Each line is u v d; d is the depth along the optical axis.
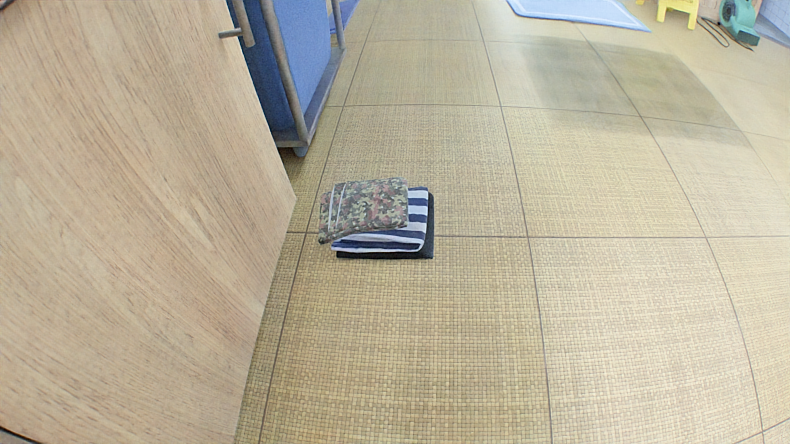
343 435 0.480
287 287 0.647
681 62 1.185
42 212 0.173
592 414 0.469
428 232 0.688
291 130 0.761
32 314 0.158
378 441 0.474
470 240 0.693
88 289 0.215
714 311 0.544
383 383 0.531
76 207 0.205
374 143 0.890
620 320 0.563
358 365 0.551
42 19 0.146
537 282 0.625
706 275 0.595
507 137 0.883
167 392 0.298
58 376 0.172
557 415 0.476
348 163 0.849
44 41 0.153
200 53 0.350
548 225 0.704
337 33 0.969
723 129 0.899
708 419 0.422
